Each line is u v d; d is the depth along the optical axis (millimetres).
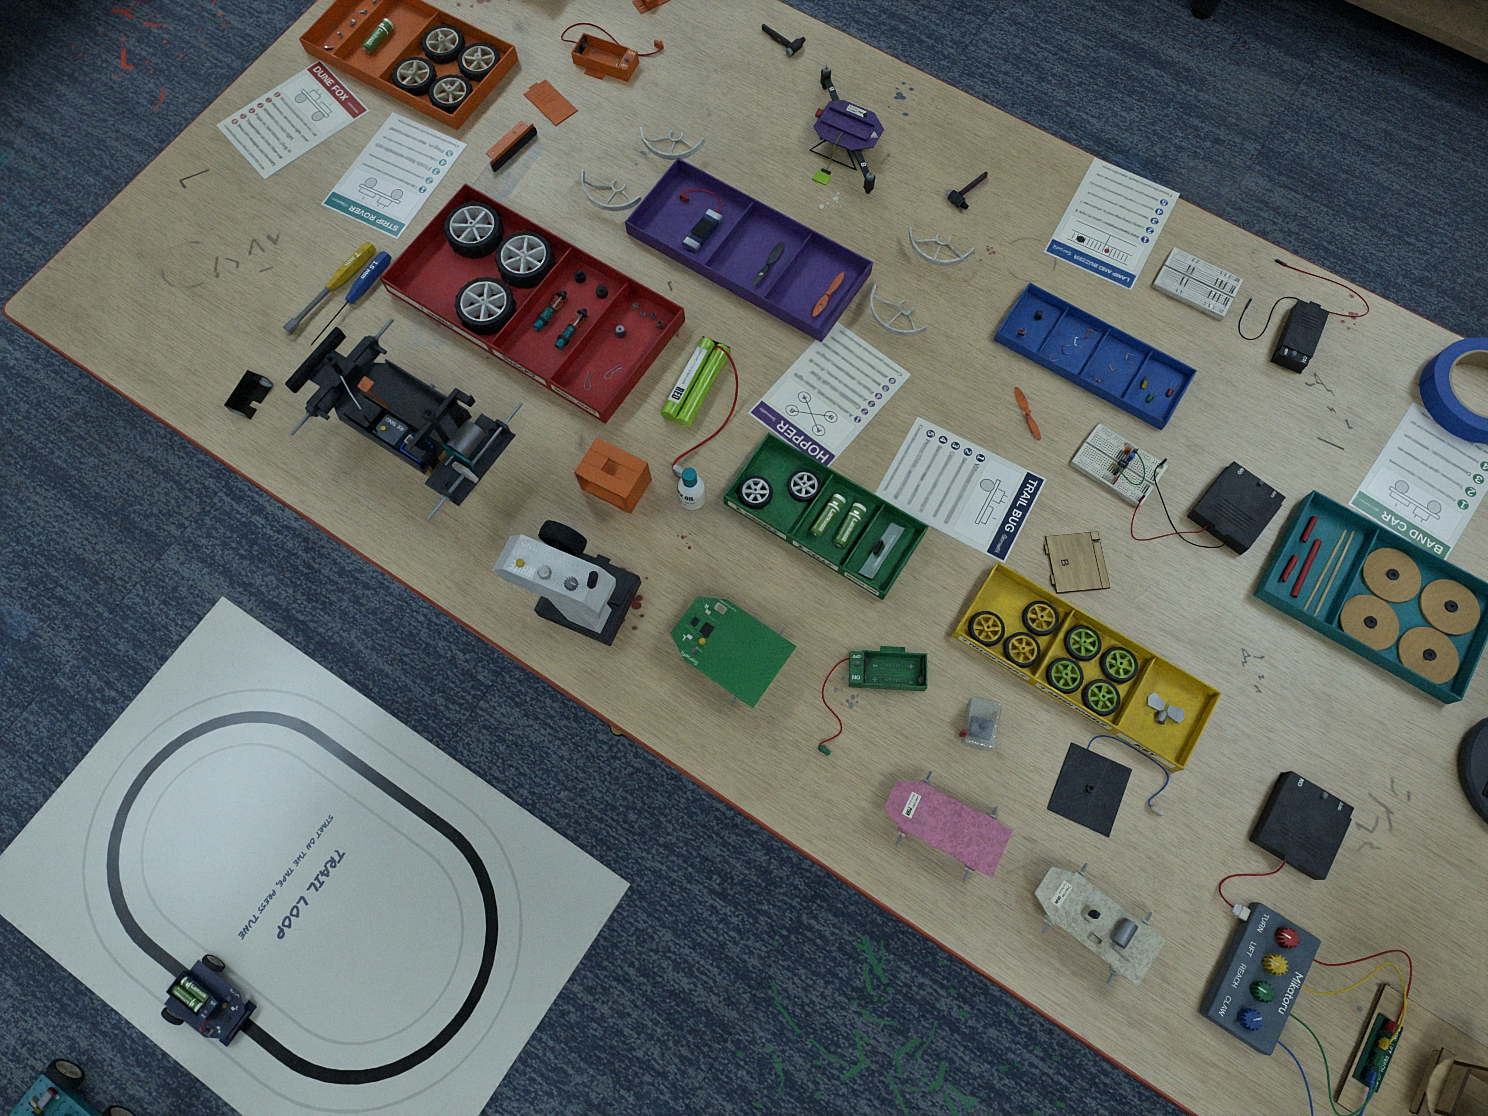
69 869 1559
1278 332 1105
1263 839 913
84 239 1155
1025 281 1129
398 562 1025
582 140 1196
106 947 1522
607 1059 1471
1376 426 1067
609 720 972
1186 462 1055
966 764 955
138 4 2135
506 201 1169
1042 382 1087
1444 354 1067
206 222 1162
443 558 1026
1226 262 1135
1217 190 1961
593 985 1503
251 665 1663
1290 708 971
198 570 1721
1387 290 1885
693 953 1517
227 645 1674
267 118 1209
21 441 1802
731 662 957
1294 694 975
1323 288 1123
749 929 1527
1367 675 981
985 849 901
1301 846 911
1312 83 2045
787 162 1184
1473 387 1082
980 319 1113
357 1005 1494
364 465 1061
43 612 1698
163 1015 1460
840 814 941
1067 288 1125
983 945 903
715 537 1032
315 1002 1495
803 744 962
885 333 1108
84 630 1688
